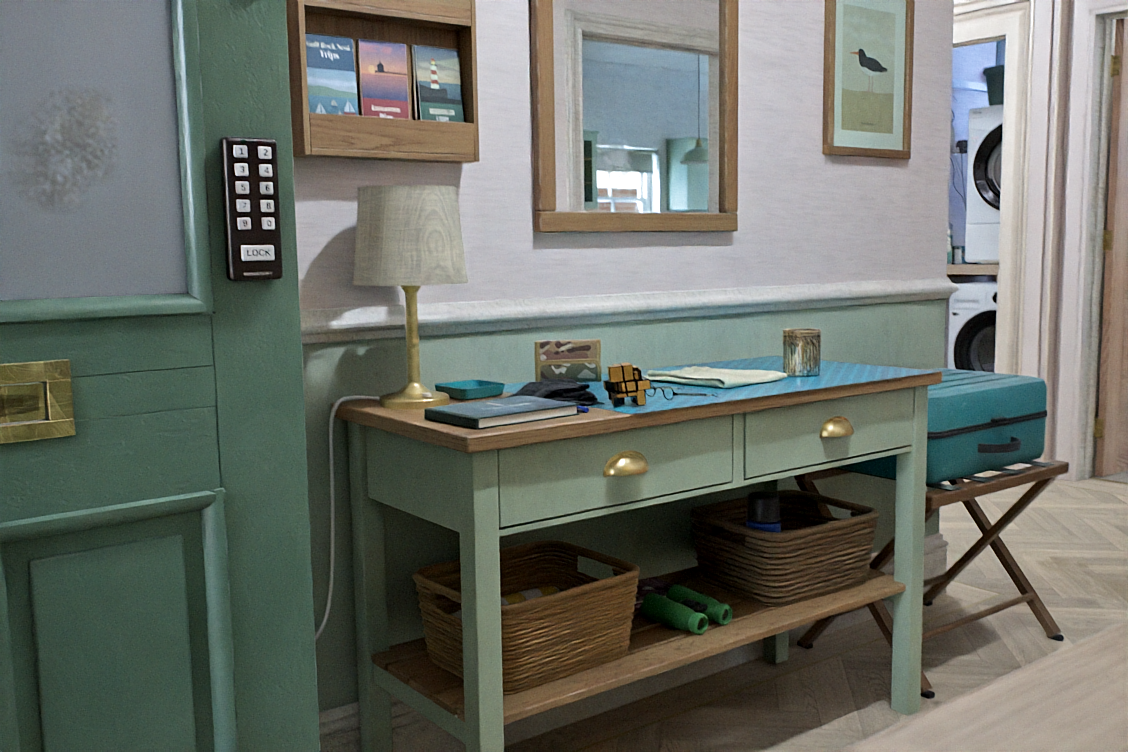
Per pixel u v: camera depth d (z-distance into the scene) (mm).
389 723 2116
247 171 1272
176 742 1309
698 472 2009
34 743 1212
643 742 2374
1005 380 2804
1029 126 4891
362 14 1981
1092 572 3533
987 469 2714
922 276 3165
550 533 2412
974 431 2649
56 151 1178
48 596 1202
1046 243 4854
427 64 2096
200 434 1288
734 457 2067
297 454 1370
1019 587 3004
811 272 2866
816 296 2848
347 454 2093
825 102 2824
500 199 2254
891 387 2303
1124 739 303
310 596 1399
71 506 1203
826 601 2347
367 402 2052
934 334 3226
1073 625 3051
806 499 2647
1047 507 4396
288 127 1325
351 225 2055
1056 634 2946
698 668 2714
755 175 2706
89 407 1206
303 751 1411
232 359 1305
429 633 2013
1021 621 3090
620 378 1933
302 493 1379
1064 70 4744
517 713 1816
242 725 1354
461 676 1955
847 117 2884
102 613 1241
